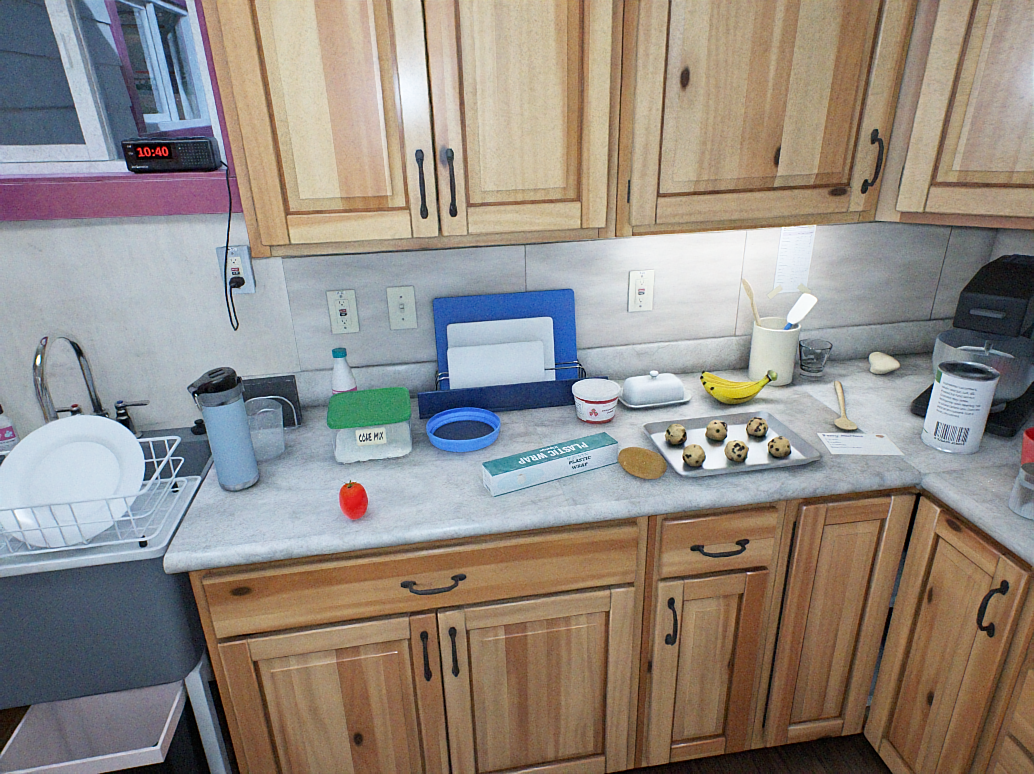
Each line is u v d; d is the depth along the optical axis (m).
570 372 1.827
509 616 1.412
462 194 1.346
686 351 1.911
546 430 1.633
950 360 1.565
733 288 1.873
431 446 1.573
